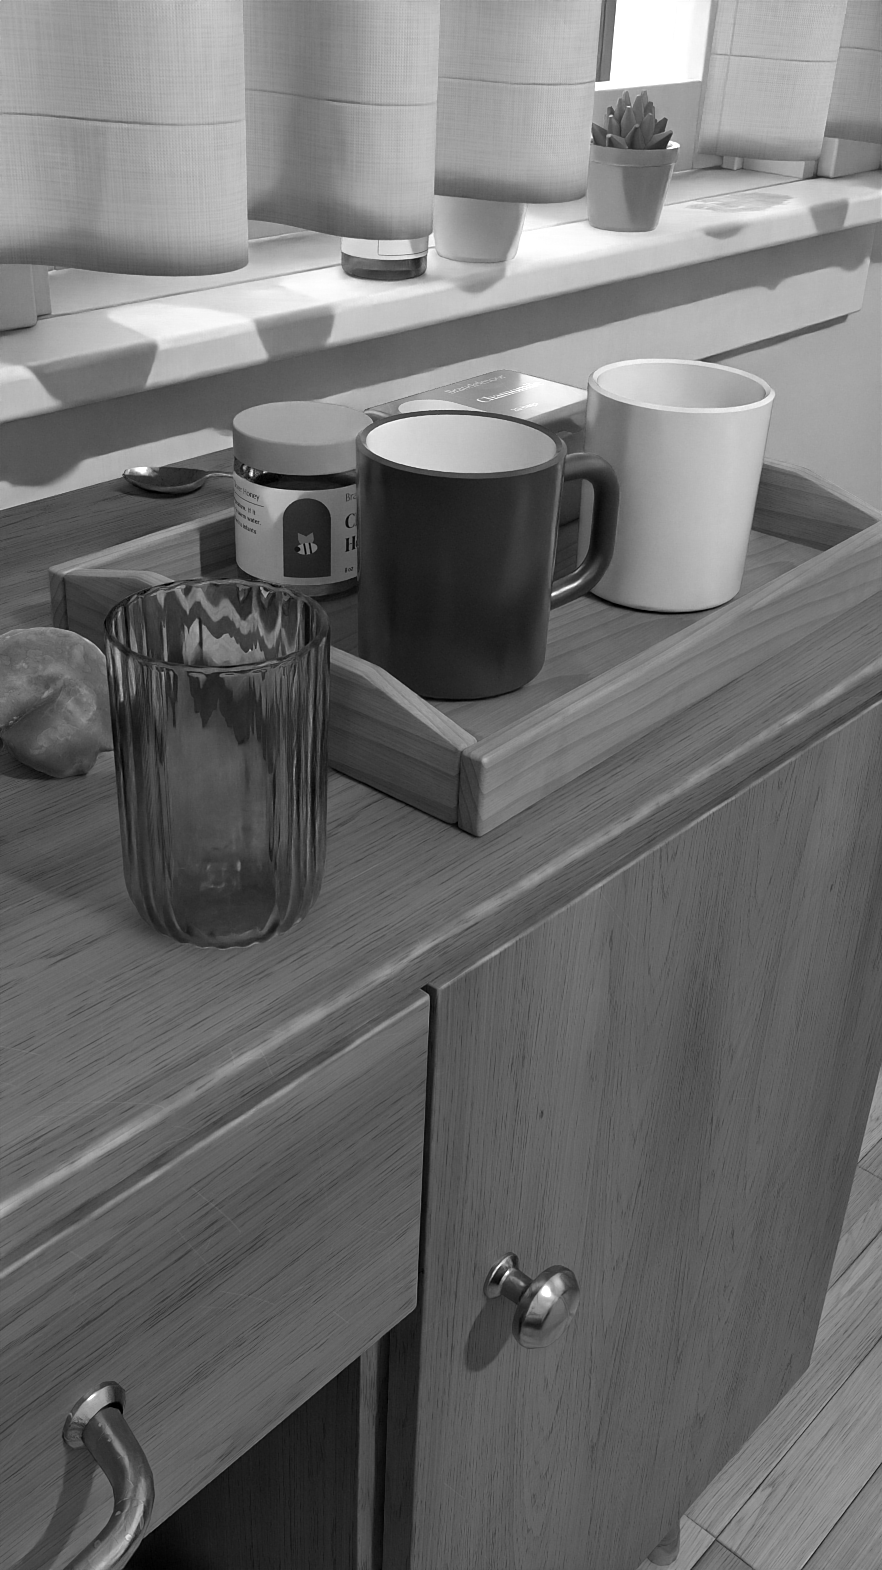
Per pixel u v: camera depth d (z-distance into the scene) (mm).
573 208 1140
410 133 724
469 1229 578
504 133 832
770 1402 996
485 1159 567
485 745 530
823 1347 1266
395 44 702
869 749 703
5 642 558
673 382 711
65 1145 401
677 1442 876
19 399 724
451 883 514
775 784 638
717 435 646
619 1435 796
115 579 622
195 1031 442
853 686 663
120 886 504
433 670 599
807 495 761
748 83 1000
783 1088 788
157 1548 825
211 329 798
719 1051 702
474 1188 569
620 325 1159
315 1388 534
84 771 564
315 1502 673
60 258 666
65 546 757
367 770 563
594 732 574
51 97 635
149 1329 447
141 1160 415
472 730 589
